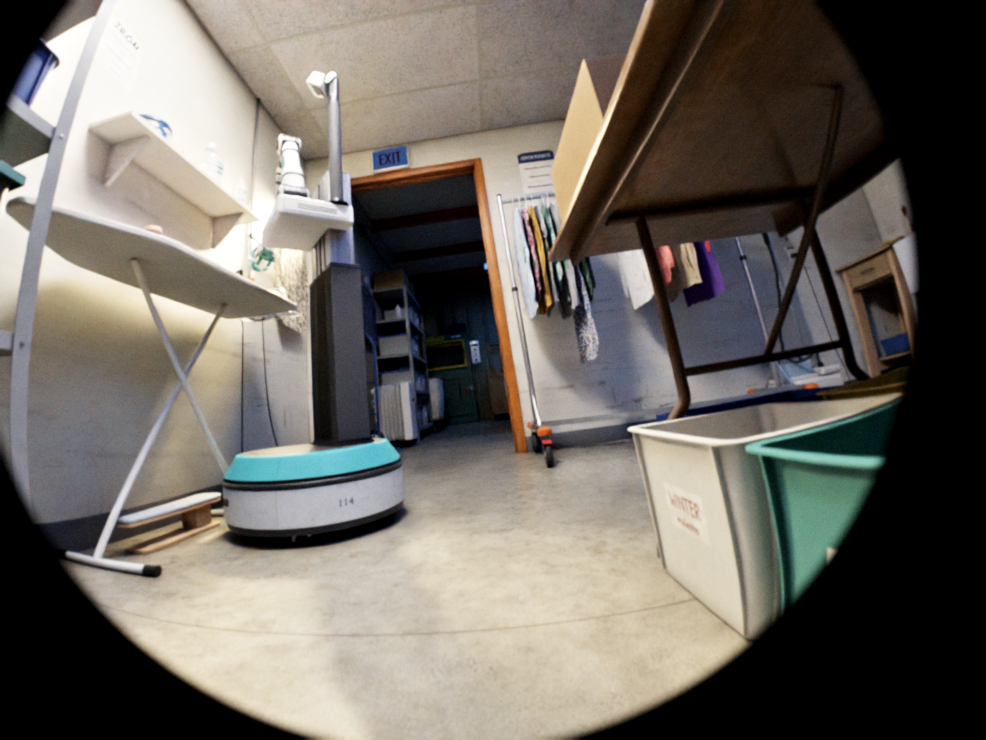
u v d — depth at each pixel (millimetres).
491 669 477
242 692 427
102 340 1259
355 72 2540
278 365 2481
